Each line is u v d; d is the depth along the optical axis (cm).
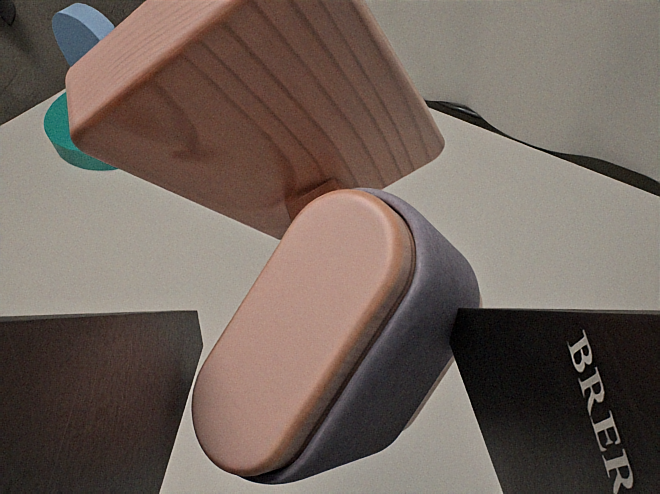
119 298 50.0
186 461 40.1
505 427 8.0
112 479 6.1
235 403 8.9
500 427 8.2
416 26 63.6
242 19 9.7
